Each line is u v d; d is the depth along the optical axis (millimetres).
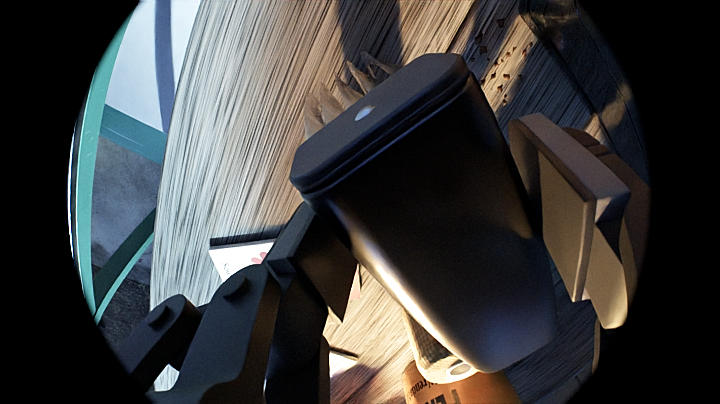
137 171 976
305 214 58
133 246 484
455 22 140
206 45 128
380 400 374
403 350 303
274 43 133
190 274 202
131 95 573
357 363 304
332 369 294
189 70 133
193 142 152
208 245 191
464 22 143
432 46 145
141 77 558
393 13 134
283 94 147
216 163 161
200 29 124
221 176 166
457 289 55
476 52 149
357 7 130
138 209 1057
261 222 187
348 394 347
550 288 64
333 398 349
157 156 755
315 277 51
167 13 502
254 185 172
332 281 56
